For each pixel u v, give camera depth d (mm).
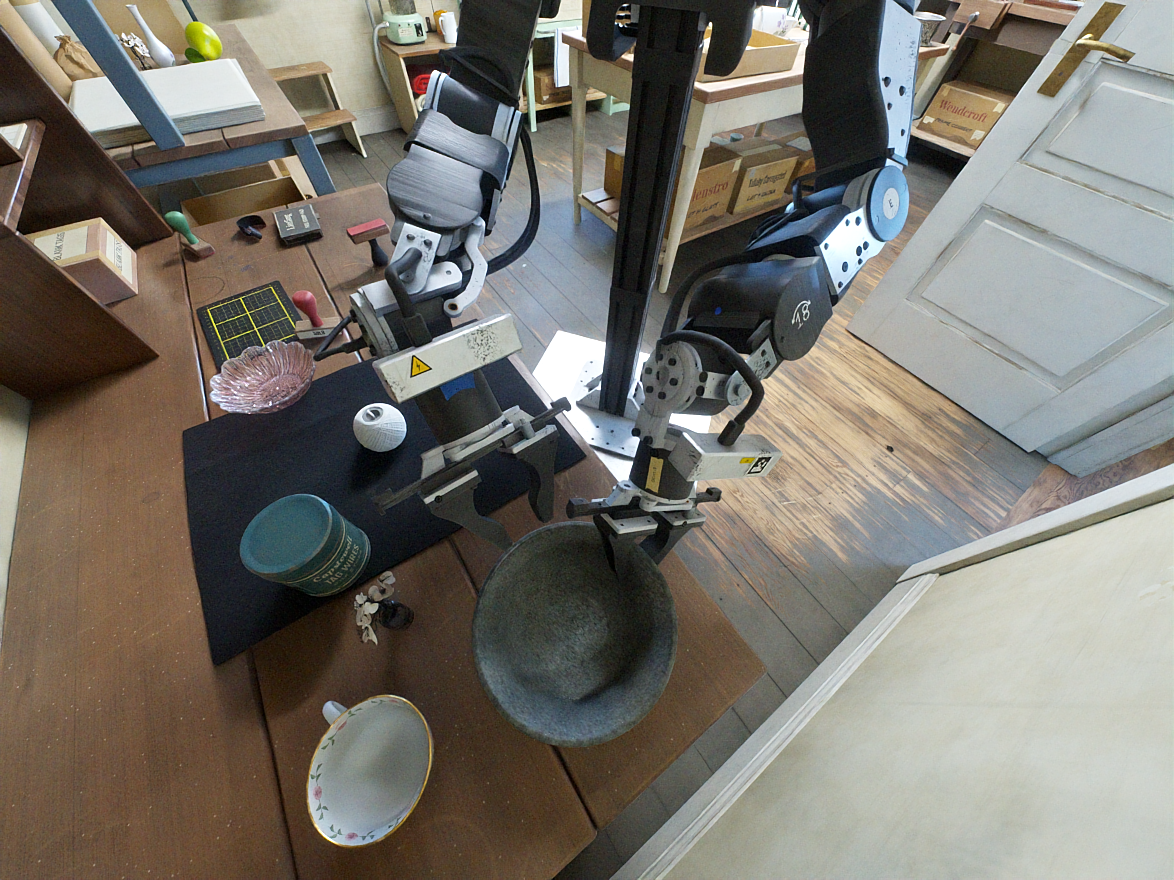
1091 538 689
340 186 2454
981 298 1362
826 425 1494
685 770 908
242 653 364
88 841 290
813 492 1330
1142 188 992
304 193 1447
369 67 2685
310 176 901
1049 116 1058
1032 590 683
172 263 704
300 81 2546
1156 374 1104
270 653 366
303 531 343
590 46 377
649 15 366
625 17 433
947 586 943
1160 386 1138
